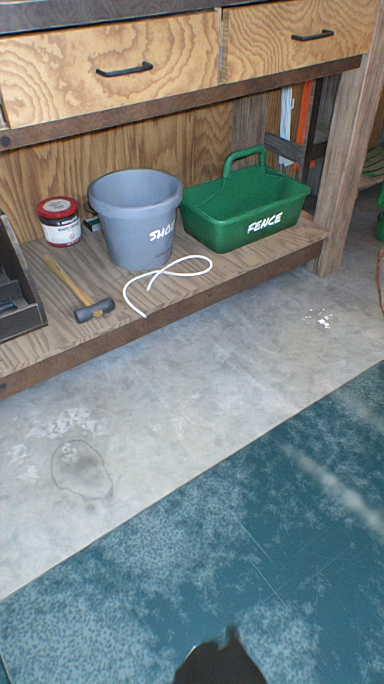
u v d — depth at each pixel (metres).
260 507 1.093
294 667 0.866
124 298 1.365
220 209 1.558
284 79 1.189
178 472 1.161
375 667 0.866
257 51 1.075
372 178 2.156
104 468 1.171
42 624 0.921
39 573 0.990
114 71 0.882
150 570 0.992
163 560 1.006
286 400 1.327
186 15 0.940
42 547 1.029
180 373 1.408
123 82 0.938
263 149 1.514
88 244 1.586
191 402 1.325
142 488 1.130
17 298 1.345
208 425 1.265
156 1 0.863
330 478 1.146
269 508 1.091
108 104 0.944
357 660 0.873
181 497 1.113
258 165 1.549
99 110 0.940
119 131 1.599
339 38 1.191
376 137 2.412
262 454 1.198
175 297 1.367
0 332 1.203
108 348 1.350
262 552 1.017
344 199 1.571
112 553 1.018
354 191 1.579
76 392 1.356
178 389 1.361
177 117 1.696
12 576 0.986
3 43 0.789
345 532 1.048
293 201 1.567
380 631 0.907
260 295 1.687
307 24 1.114
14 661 0.877
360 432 1.245
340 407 1.308
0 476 1.158
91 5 0.807
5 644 0.897
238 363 1.436
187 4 0.898
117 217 1.309
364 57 1.298
